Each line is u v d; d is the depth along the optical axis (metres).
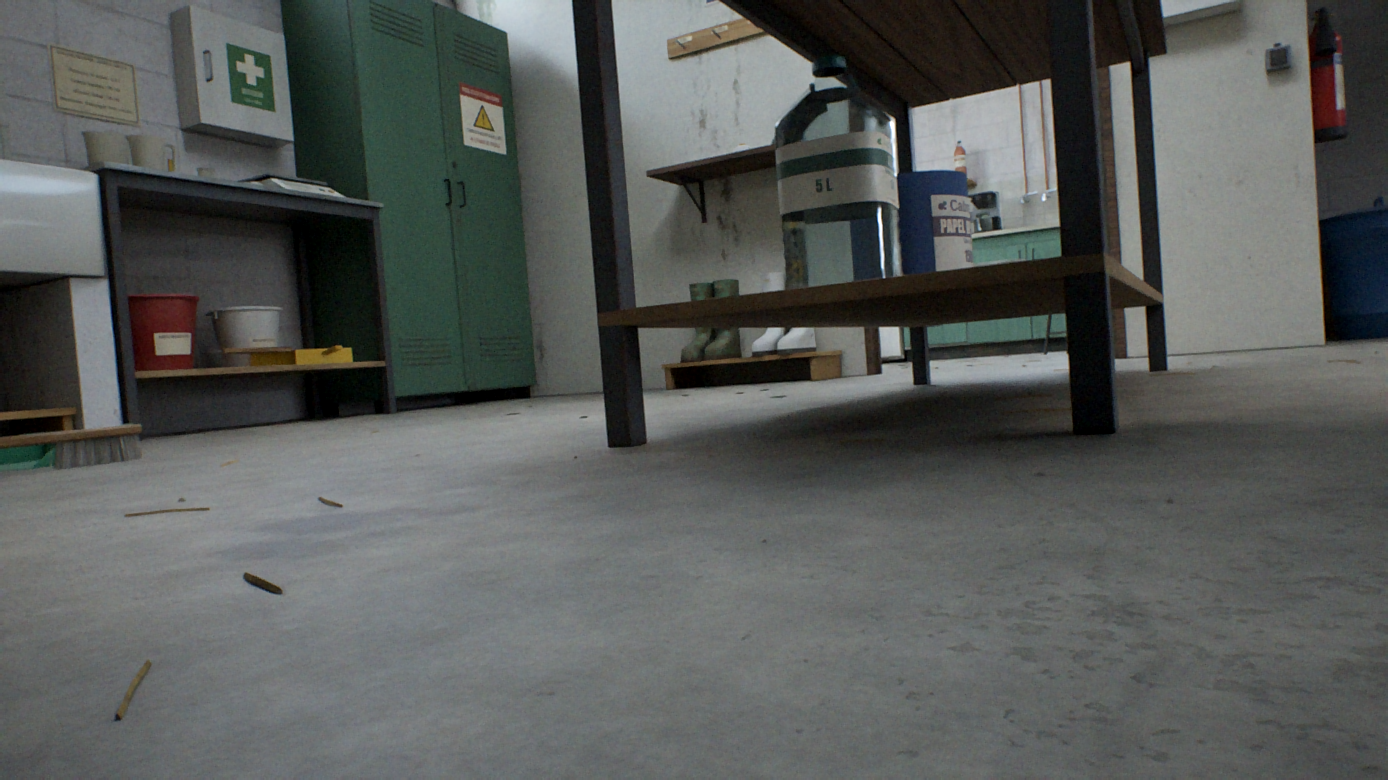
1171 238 3.305
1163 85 3.285
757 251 4.139
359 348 3.887
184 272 3.557
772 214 4.089
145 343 3.034
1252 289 3.190
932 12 1.797
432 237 4.105
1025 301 1.393
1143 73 2.139
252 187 3.225
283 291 3.935
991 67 2.186
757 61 4.076
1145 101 2.141
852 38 1.910
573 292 4.676
